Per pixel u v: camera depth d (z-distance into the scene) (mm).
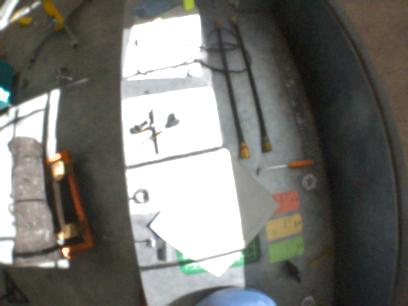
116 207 1386
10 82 1406
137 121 568
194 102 583
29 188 921
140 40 606
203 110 579
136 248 507
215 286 493
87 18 1720
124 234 1351
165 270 498
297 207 538
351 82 388
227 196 533
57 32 1689
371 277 331
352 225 436
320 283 493
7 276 1164
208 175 542
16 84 1563
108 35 1666
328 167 544
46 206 979
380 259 313
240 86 601
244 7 645
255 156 563
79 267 1282
